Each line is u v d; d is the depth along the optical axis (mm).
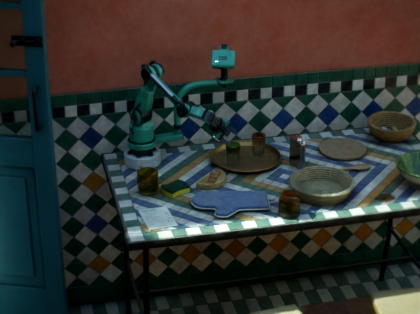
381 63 4304
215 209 3692
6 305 4270
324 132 4309
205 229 3592
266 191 3842
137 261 4448
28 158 3939
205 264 4531
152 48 4050
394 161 4061
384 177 3937
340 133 4299
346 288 4597
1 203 4053
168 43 4056
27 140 3905
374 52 4275
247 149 4159
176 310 4451
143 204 3756
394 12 4216
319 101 4309
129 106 4127
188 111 3766
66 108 4070
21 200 4031
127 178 3940
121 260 4428
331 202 3726
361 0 4160
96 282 4446
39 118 3854
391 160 4069
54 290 4192
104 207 4298
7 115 4027
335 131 4317
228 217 3659
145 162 3985
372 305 3787
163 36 4039
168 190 3796
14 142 3918
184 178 3939
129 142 3994
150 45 4043
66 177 4199
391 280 4652
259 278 4124
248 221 3640
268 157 4093
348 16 4178
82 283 4433
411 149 4159
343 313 4419
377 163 4045
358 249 4682
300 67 4229
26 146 3917
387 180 3914
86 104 4083
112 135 4165
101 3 3924
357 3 4162
